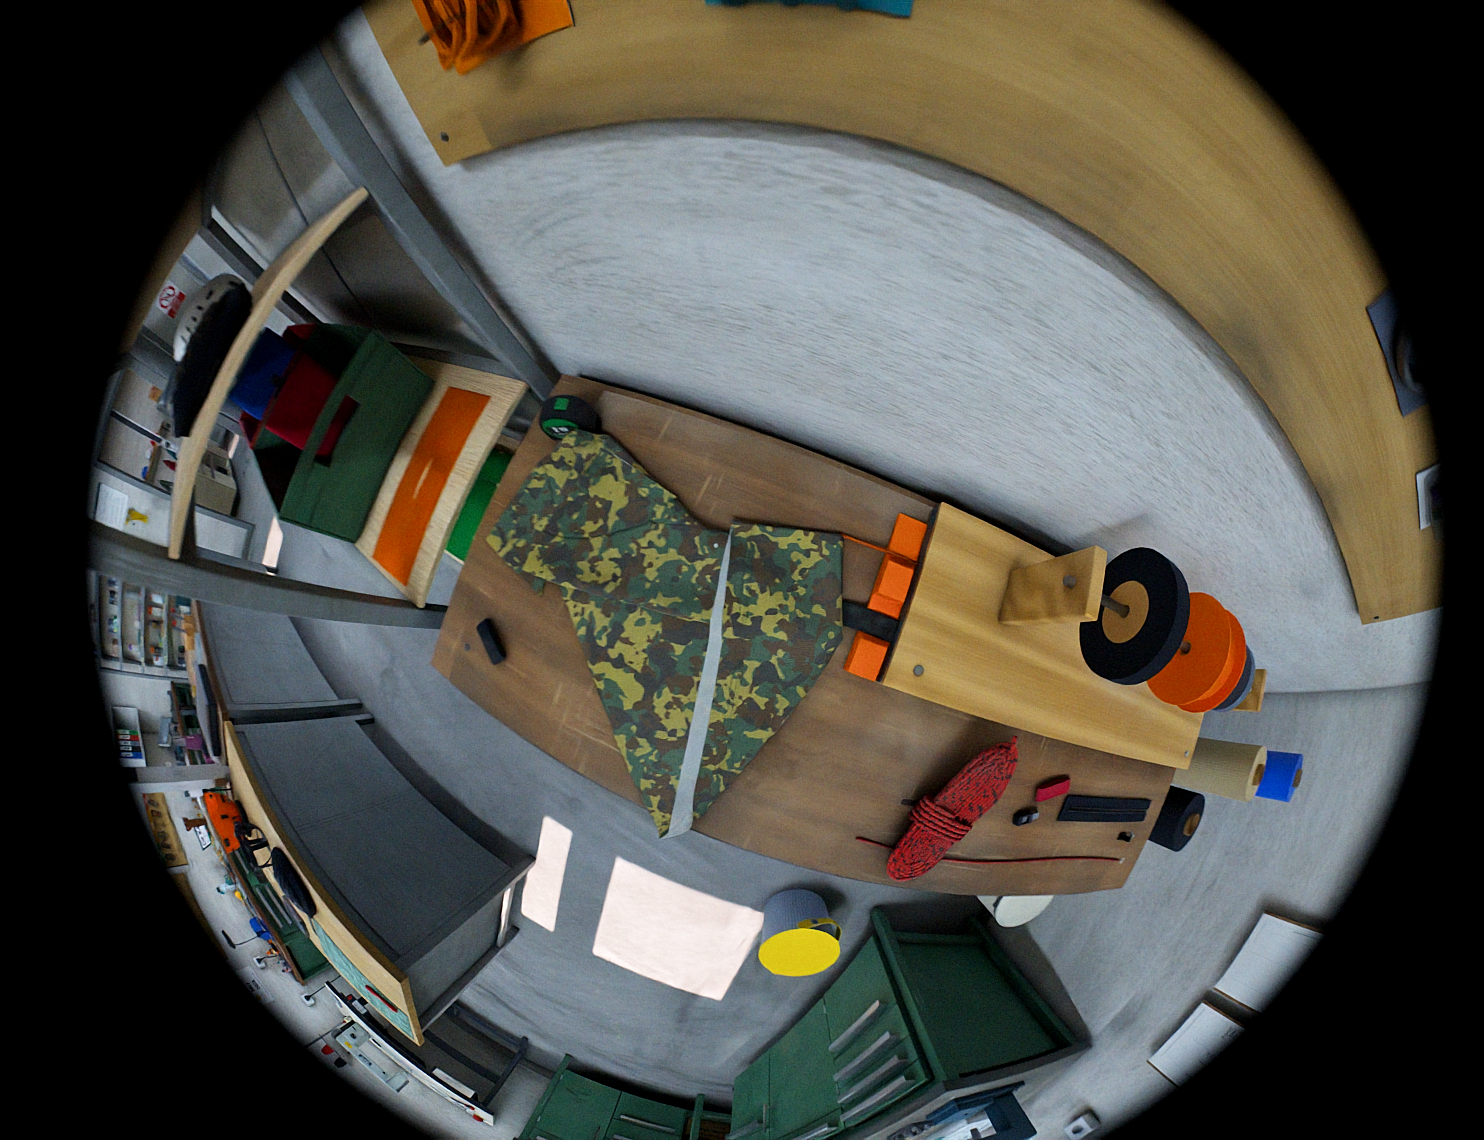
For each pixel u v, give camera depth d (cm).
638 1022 82.9
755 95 9.5
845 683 38.4
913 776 36.0
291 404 29.9
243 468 154.7
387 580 39.0
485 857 89.2
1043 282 14.8
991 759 31.4
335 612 24.7
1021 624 32.8
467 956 57.7
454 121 9.0
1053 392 21.8
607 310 33.3
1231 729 44.3
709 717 37.1
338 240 20.6
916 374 27.7
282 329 91.3
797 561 40.4
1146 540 29.4
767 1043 80.5
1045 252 13.0
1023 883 31.6
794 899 98.5
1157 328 12.1
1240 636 18.9
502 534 41.5
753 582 38.9
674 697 37.8
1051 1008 35.1
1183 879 32.9
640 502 41.5
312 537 134.3
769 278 23.9
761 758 36.8
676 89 9.4
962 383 26.1
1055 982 43.2
